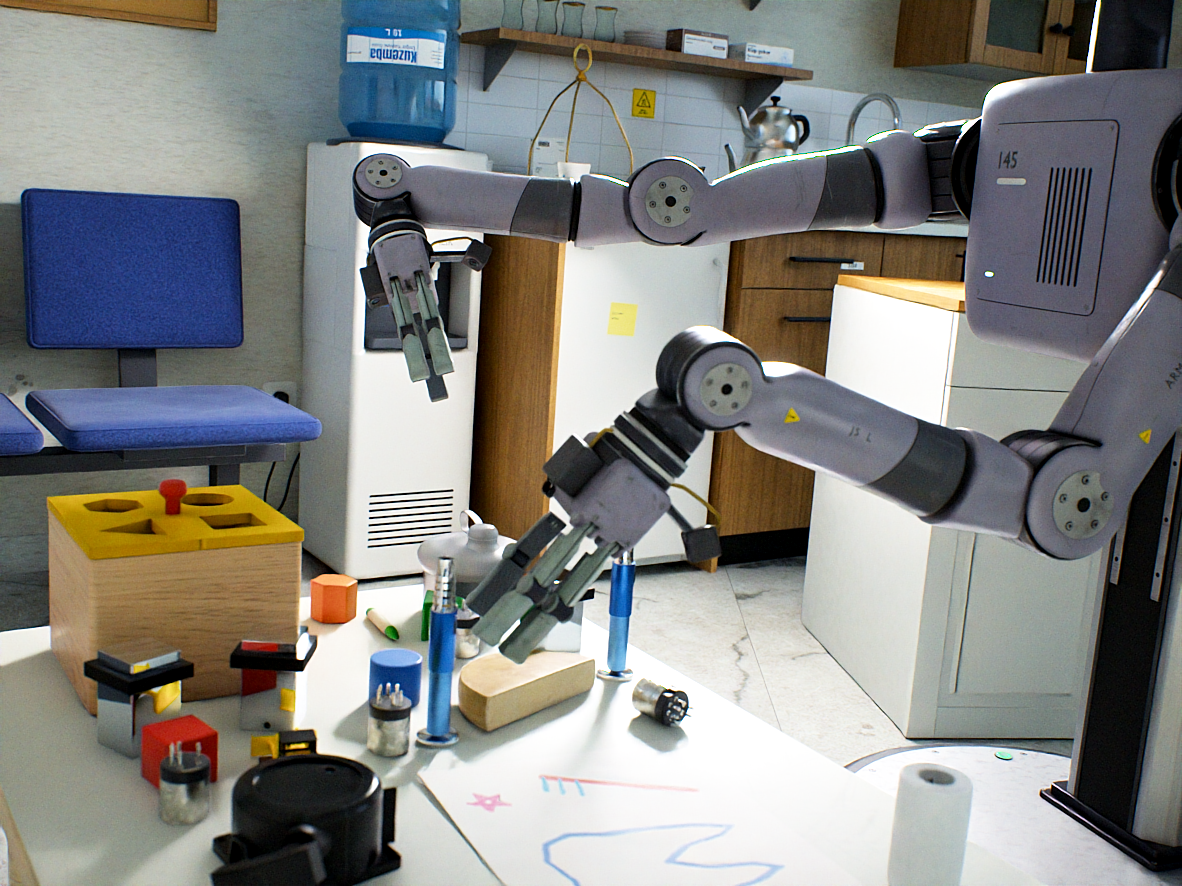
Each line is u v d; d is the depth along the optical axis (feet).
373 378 9.477
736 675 8.429
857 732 7.638
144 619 3.248
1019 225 4.192
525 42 10.189
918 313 7.650
